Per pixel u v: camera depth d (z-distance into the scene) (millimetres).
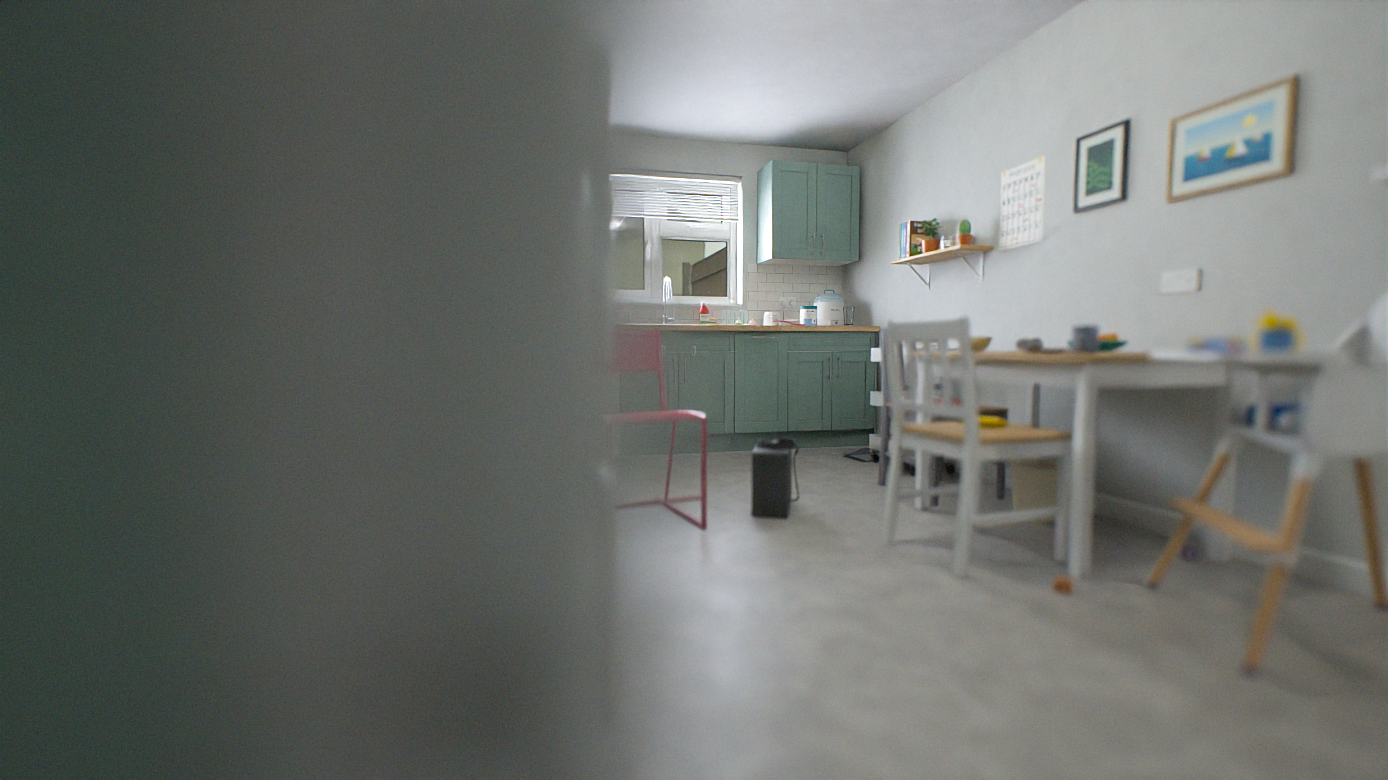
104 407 77
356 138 130
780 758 1154
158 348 89
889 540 2395
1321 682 1410
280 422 130
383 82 135
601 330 144
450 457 150
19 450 65
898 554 2277
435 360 147
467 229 138
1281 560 1451
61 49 72
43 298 68
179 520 93
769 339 4374
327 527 133
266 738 133
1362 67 1887
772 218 4598
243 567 130
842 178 4717
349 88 129
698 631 1666
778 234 4617
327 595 134
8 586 63
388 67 139
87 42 76
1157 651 1554
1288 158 2061
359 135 130
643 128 145
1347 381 1429
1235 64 2231
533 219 139
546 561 145
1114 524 2654
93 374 76
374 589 137
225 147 124
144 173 86
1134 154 2617
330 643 135
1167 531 2493
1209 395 2339
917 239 3918
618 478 148
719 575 2072
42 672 67
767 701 1338
